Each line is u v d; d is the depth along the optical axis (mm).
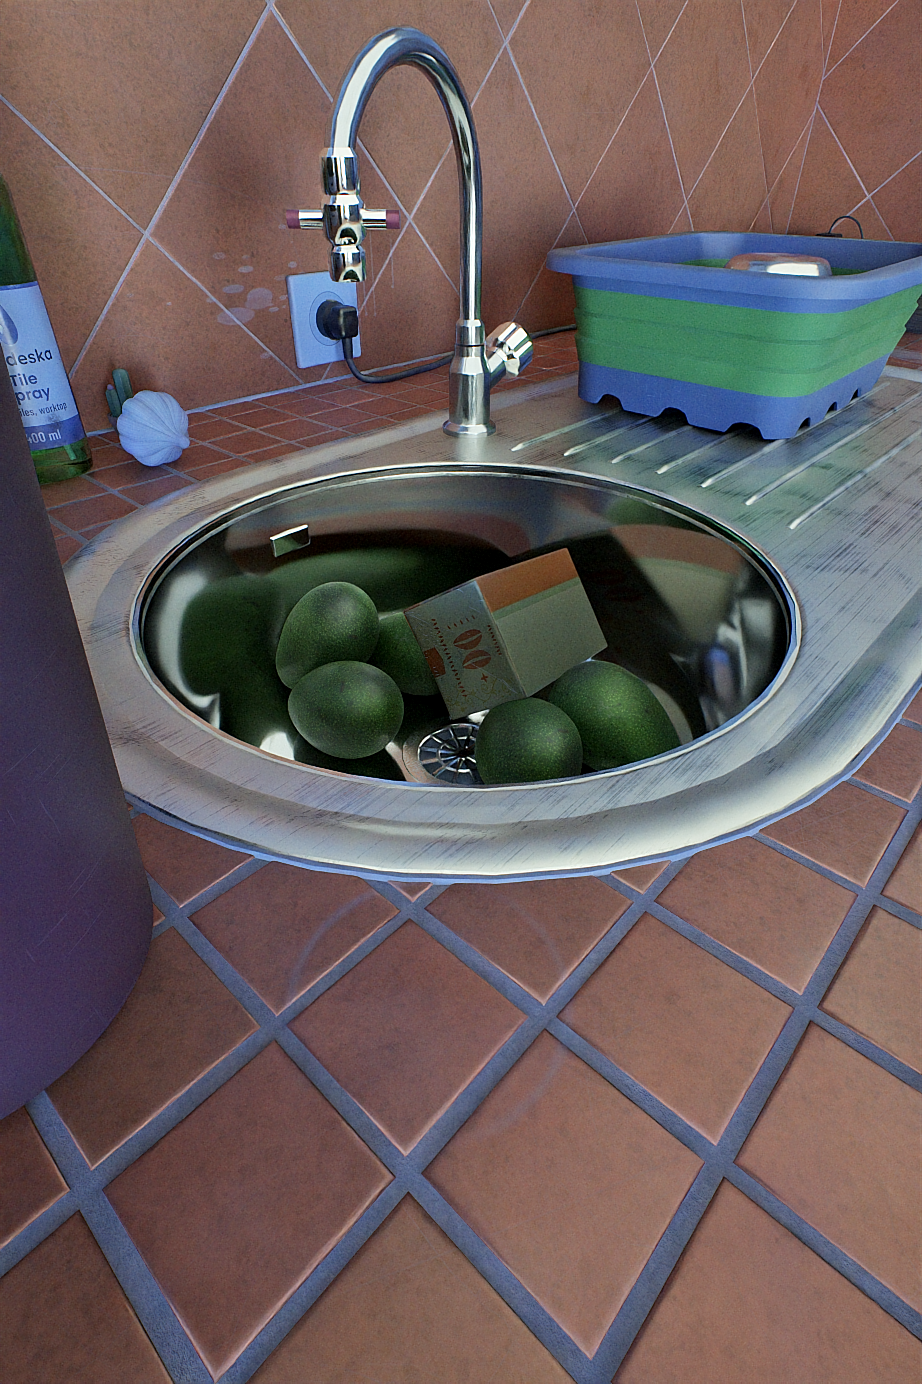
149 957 213
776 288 523
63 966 169
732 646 475
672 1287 150
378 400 718
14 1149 171
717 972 209
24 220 531
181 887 233
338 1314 147
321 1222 159
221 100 594
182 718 311
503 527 601
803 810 261
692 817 255
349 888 233
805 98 1268
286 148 648
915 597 396
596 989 204
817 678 335
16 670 135
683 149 1073
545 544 598
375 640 529
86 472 551
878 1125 175
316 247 708
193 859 243
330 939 218
